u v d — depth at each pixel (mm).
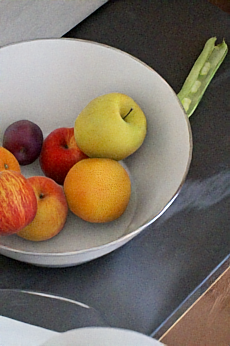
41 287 1136
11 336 717
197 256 1166
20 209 1062
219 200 1214
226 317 1380
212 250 1172
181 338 1257
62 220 1133
